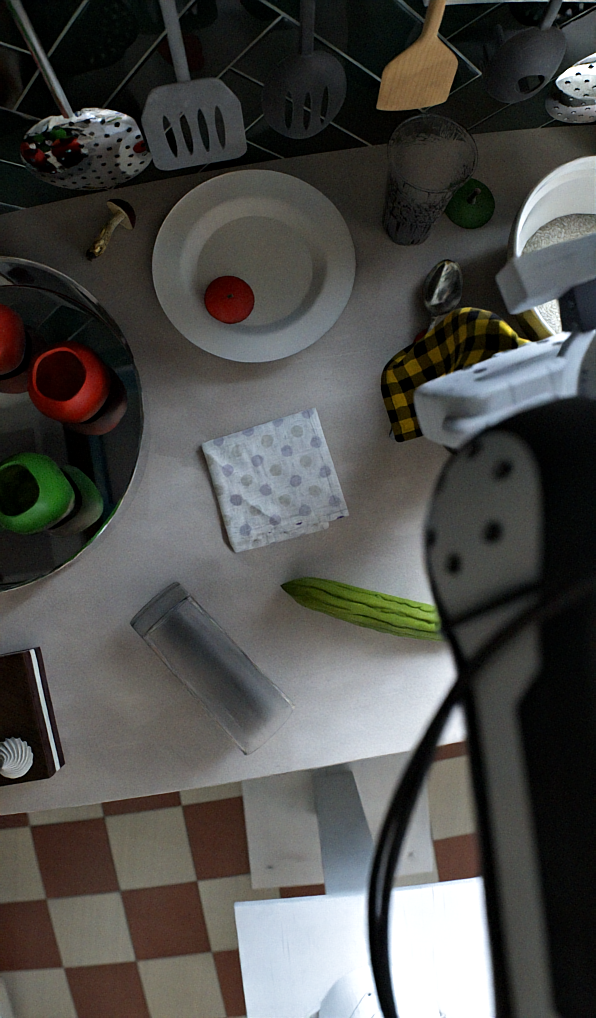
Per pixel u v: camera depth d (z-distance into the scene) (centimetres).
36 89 43.5
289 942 71.7
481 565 19.4
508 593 18.0
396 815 23.1
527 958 15.5
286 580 58.0
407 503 58.3
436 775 146.3
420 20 43.2
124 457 58.2
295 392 58.6
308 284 58.5
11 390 58.4
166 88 37.9
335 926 71.8
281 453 58.0
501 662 18.6
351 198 59.3
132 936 144.9
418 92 43.0
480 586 19.5
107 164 45.2
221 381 58.6
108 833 145.8
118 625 57.9
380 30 43.7
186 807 146.0
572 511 17.4
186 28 40.6
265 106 42.8
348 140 57.7
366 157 59.4
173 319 56.9
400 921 71.8
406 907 71.9
